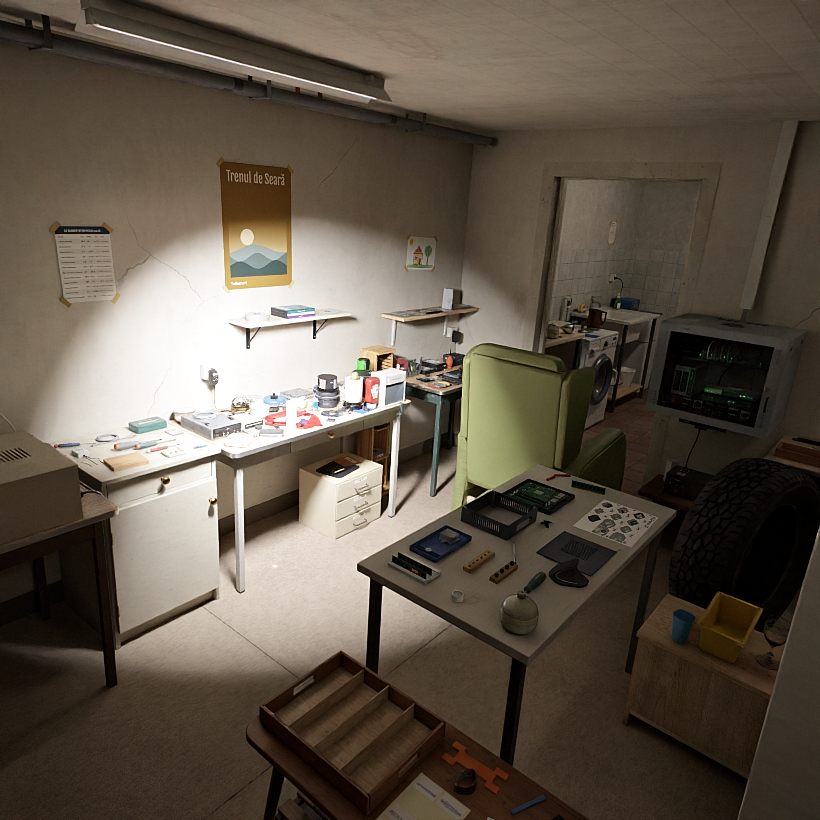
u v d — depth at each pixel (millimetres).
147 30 1908
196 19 1993
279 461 3653
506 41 1987
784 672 1454
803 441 3308
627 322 5822
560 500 2397
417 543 2028
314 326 3601
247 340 3265
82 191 2495
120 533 2429
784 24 1684
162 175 2722
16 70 2244
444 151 4116
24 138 2308
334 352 3783
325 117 3312
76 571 2679
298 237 3363
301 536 3506
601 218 6185
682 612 2225
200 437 2838
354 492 3516
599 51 2041
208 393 3165
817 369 3320
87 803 1940
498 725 2315
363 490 3574
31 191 2363
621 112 3171
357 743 1642
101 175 2535
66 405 2646
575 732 2310
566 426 3031
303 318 3305
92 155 2492
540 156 4045
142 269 2752
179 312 2936
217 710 2302
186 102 2728
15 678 2400
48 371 2559
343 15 1829
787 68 2139
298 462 3775
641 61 2139
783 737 1486
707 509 2604
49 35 2122
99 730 2193
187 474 2620
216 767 2078
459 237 4470
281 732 1631
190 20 2011
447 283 4493
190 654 2567
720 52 1980
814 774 1460
